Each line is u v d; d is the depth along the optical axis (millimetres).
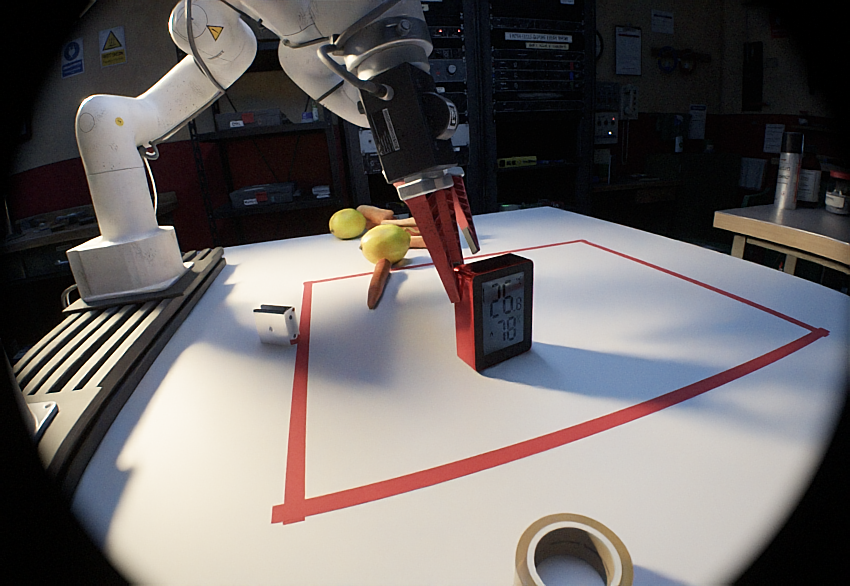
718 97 2634
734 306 439
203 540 202
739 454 232
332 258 768
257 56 1653
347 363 388
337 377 365
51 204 1751
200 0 414
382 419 304
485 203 1764
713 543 176
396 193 2046
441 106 304
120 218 487
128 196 488
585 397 311
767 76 2229
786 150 742
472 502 225
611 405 298
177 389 356
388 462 261
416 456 265
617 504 213
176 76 548
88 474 244
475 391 331
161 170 1873
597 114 2344
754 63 2259
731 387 299
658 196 2239
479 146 1675
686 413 278
